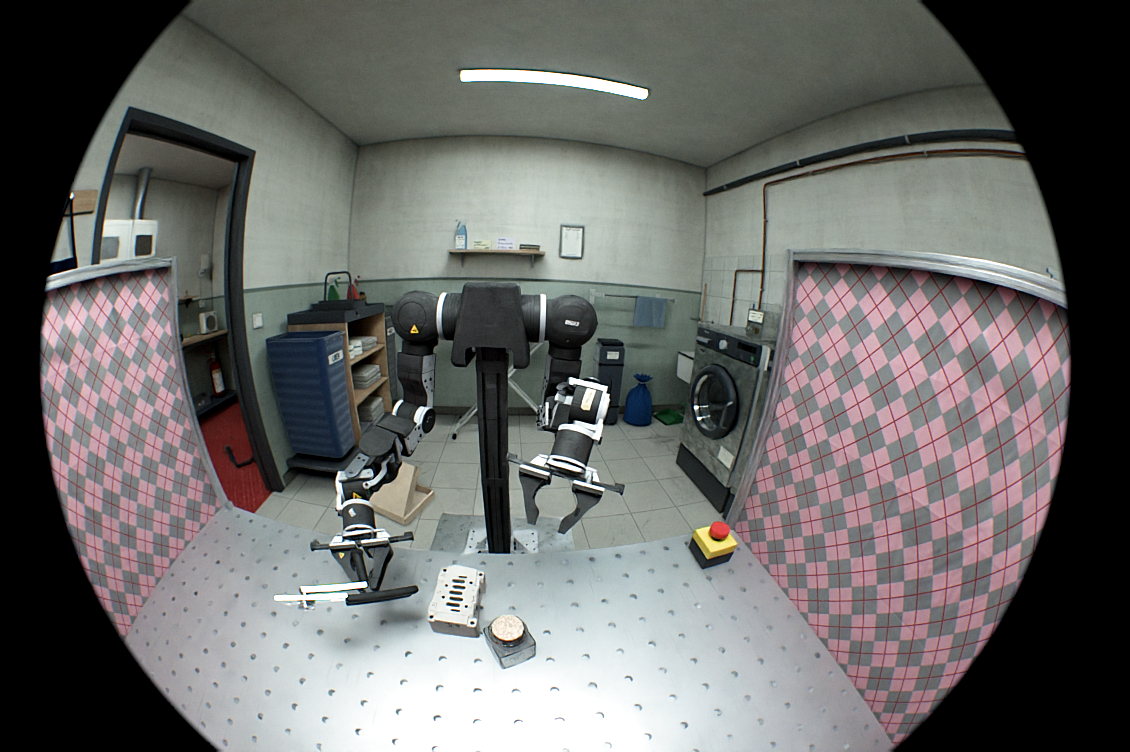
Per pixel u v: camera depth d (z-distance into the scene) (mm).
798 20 440
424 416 614
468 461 2121
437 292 2576
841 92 752
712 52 922
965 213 368
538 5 760
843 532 294
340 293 2300
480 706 227
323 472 1705
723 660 278
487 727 195
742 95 1224
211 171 1348
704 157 2320
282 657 186
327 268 2035
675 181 2575
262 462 1316
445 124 1983
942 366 170
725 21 659
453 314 570
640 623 376
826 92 829
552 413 607
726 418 1550
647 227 2666
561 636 357
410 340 573
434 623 330
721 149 2069
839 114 940
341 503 408
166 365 291
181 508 273
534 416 2954
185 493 300
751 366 1420
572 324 586
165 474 251
